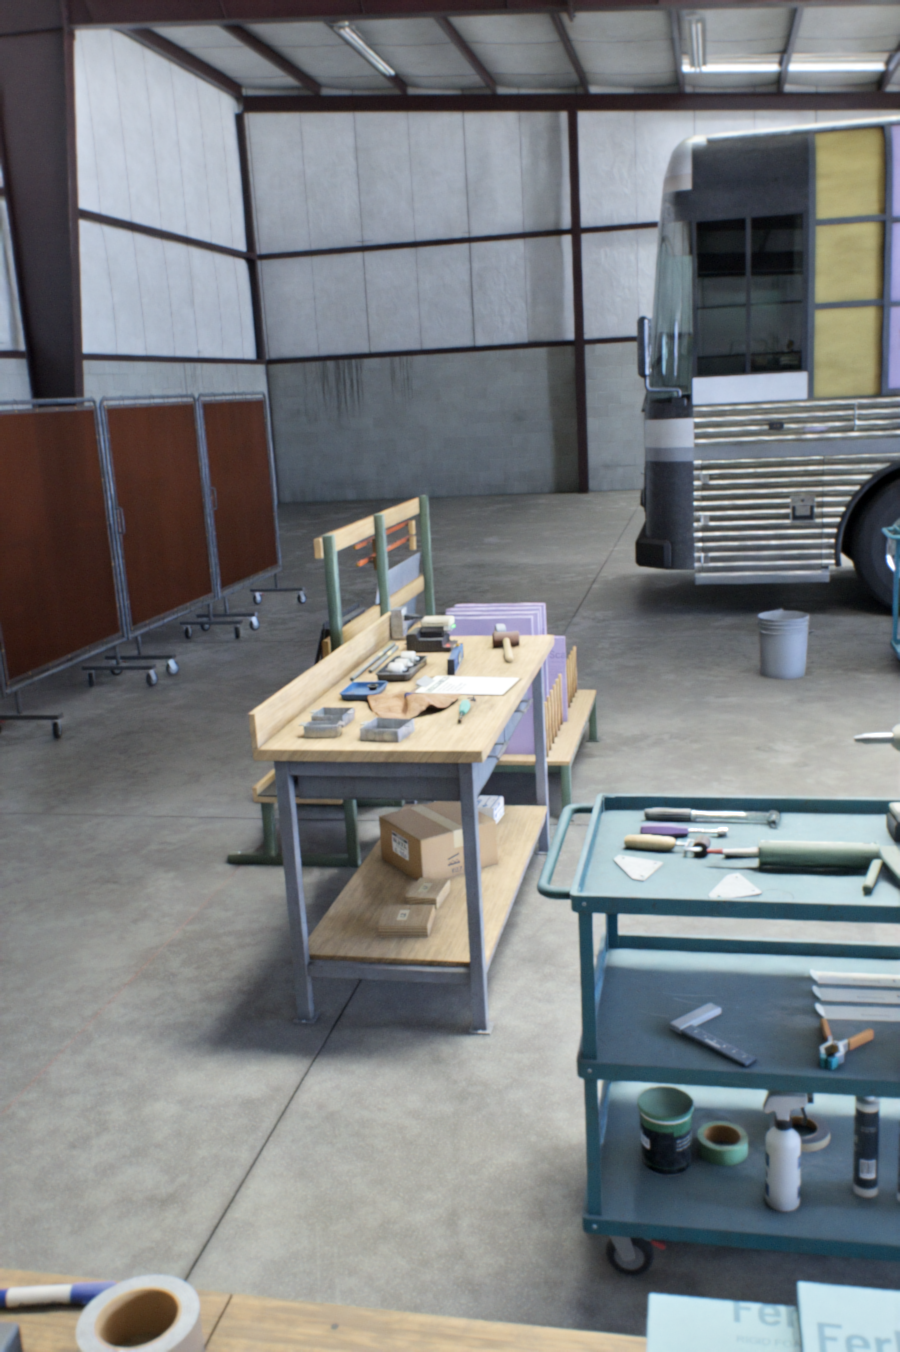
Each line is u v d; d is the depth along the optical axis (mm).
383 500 20964
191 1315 1151
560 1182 2793
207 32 16719
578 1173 2822
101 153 15675
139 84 16718
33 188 13259
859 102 18176
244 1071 3331
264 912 4358
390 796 3397
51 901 4563
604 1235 2612
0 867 4935
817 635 8391
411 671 4025
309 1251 2614
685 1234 2393
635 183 19223
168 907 4449
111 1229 2719
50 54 12873
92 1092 3270
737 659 7817
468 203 19841
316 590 11578
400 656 4281
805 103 18326
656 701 6910
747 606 9578
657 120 18943
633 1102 2870
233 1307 1227
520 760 5097
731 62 17553
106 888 4657
